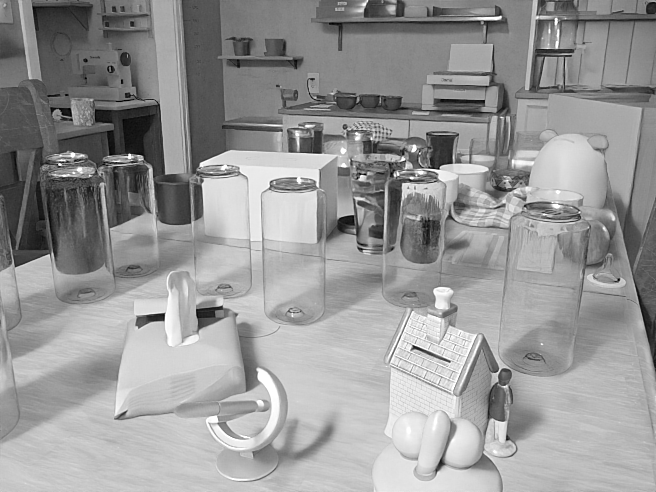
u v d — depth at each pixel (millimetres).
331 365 652
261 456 501
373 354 675
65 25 4031
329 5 3417
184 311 622
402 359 511
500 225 1123
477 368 483
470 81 2977
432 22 3380
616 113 2192
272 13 3680
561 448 519
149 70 3906
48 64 4164
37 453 511
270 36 3724
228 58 3690
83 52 3745
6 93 1334
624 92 2911
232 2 3748
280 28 3688
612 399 591
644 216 2200
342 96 3245
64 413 567
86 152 2309
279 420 470
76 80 4121
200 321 661
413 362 503
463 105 3094
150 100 3821
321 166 1014
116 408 561
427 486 319
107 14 3832
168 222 1145
